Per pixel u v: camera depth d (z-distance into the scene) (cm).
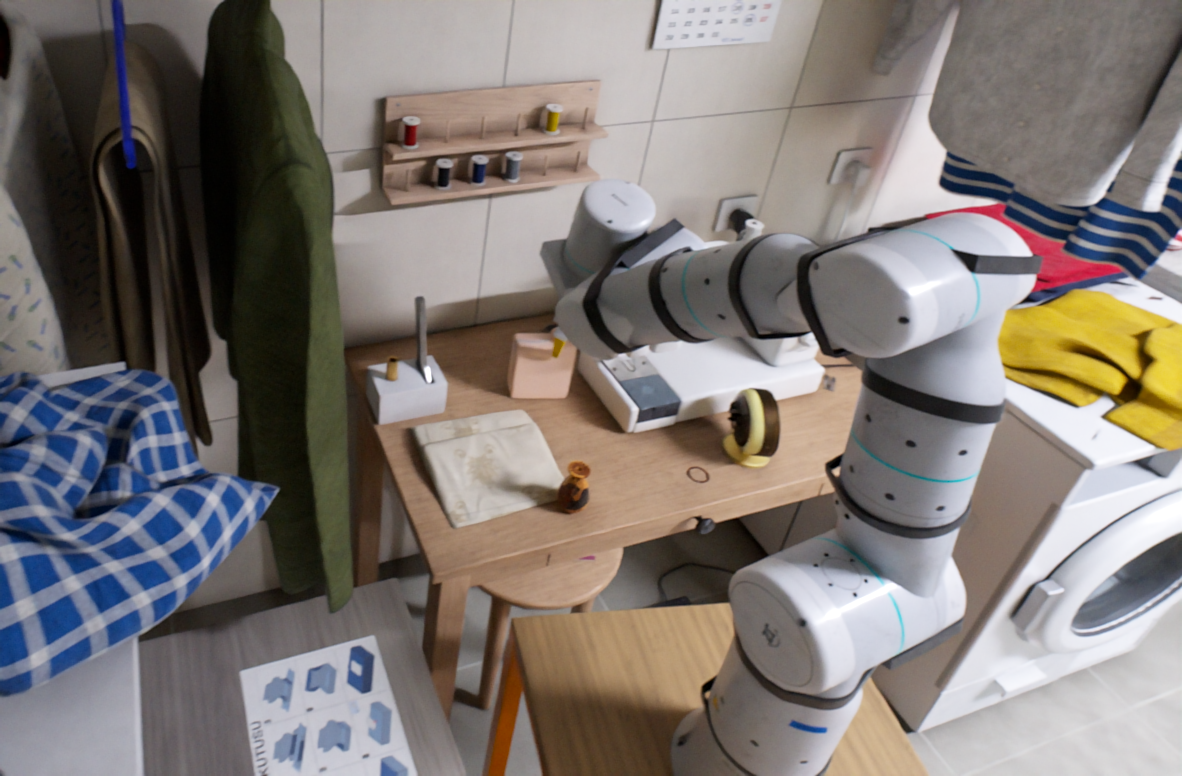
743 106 155.6
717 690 92.0
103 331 119.7
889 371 73.3
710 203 165.7
